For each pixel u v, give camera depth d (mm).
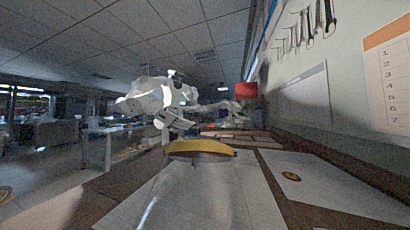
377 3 215
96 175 1267
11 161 1631
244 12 1317
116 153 1603
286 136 650
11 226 156
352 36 261
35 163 1565
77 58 2443
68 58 2444
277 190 226
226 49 2104
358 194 214
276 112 757
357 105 255
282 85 642
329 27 323
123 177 272
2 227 155
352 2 259
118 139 2900
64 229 152
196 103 1011
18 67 2924
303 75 445
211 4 1217
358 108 253
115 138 3009
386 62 202
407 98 179
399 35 185
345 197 207
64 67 2938
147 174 285
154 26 1528
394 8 192
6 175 1272
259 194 214
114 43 1909
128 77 3813
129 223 160
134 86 667
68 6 1234
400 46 185
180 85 907
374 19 220
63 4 1210
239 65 2842
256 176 274
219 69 3111
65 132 2373
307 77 421
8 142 2281
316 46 375
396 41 189
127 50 2129
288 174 278
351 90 267
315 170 301
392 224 158
